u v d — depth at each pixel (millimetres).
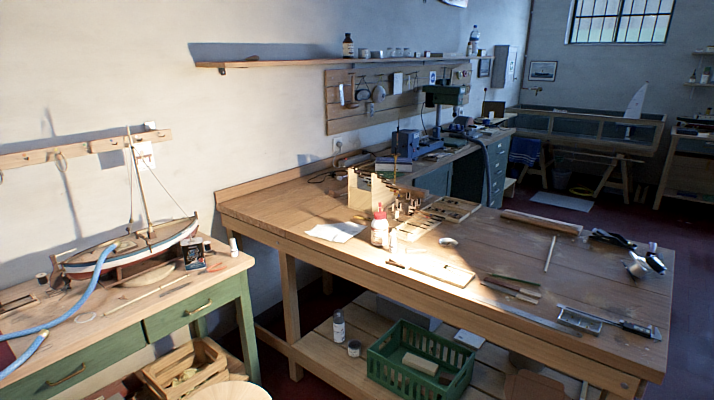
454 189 3523
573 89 4714
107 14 1366
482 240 1498
